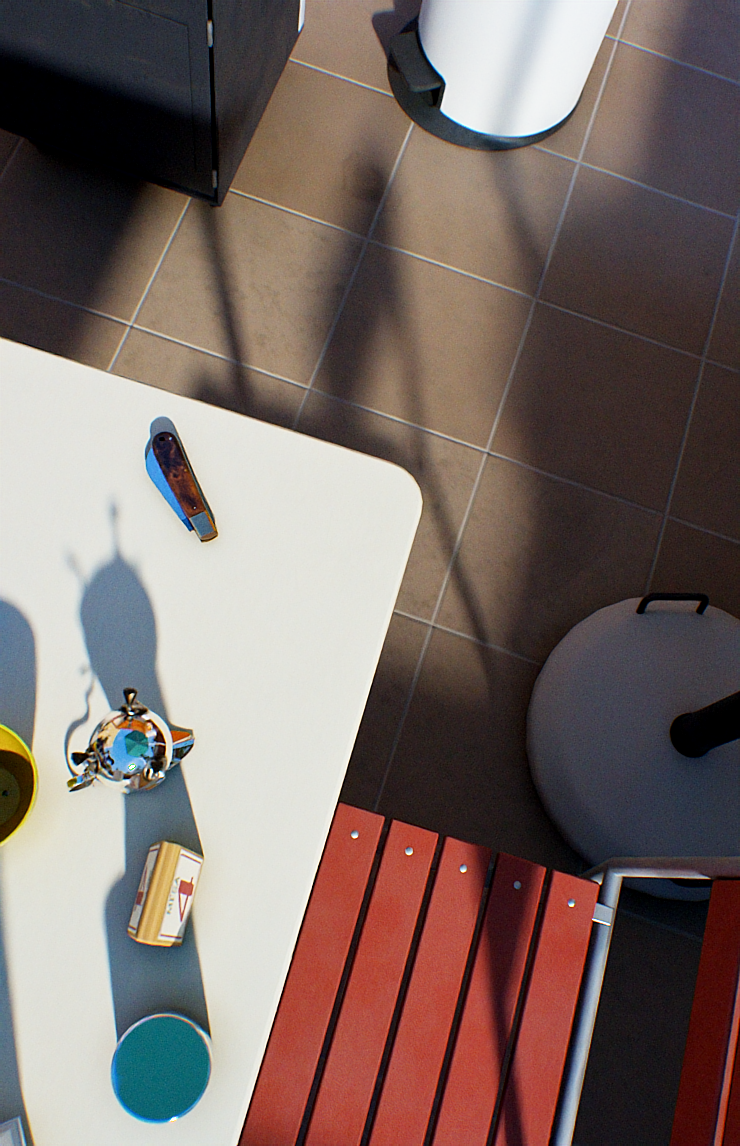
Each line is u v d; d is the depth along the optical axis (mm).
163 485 926
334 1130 1052
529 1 1722
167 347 1809
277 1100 1055
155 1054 731
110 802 843
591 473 1826
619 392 1884
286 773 866
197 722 871
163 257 1865
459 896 1138
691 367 1919
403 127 2016
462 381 1855
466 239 1951
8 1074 774
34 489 919
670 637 1651
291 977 1092
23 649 874
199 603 903
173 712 871
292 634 904
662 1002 1560
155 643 888
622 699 1605
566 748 1579
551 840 1617
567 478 1818
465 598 1726
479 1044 1093
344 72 2042
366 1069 1073
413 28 2080
